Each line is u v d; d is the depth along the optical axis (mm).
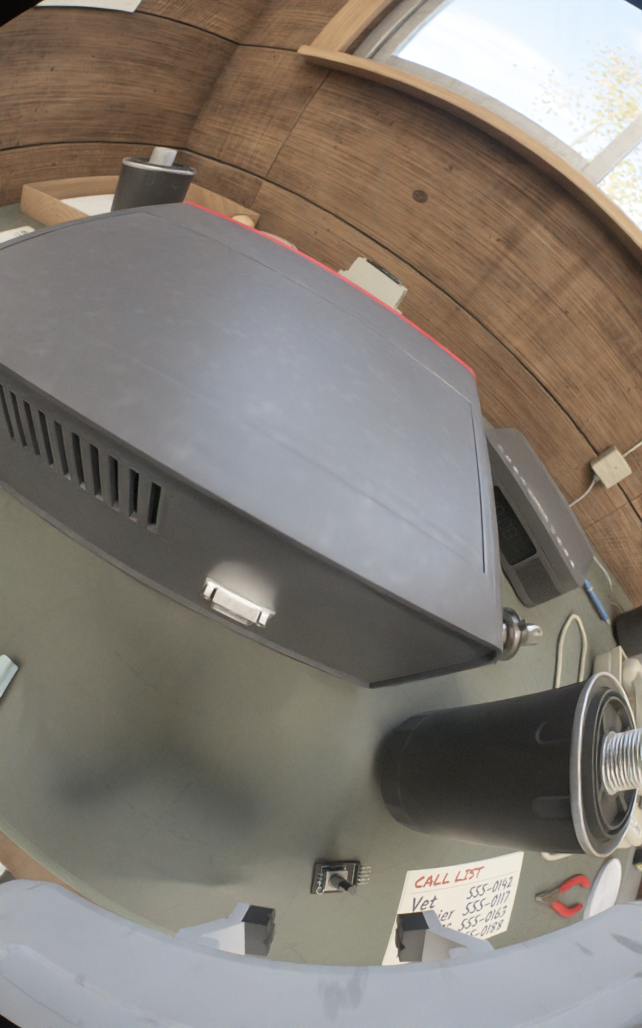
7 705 91
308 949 84
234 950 53
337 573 100
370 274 393
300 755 149
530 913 131
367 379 152
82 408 72
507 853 160
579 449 486
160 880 84
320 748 155
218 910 85
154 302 108
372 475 118
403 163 336
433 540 116
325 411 123
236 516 92
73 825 80
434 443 153
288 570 106
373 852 133
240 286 144
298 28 164
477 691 226
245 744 140
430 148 303
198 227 165
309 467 103
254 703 153
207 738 133
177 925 72
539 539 281
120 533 122
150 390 87
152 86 214
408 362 191
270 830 121
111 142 289
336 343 157
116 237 120
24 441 96
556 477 536
